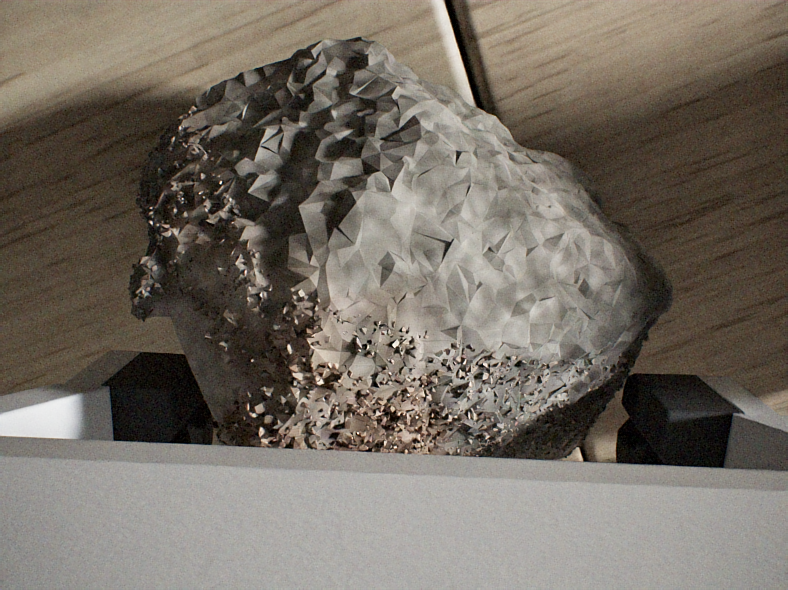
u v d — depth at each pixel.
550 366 0.085
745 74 0.119
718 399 0.091
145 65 0.112
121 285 0.136
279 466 0.050
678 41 0.115
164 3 0.107
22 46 0.110
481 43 0.113
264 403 0.073
